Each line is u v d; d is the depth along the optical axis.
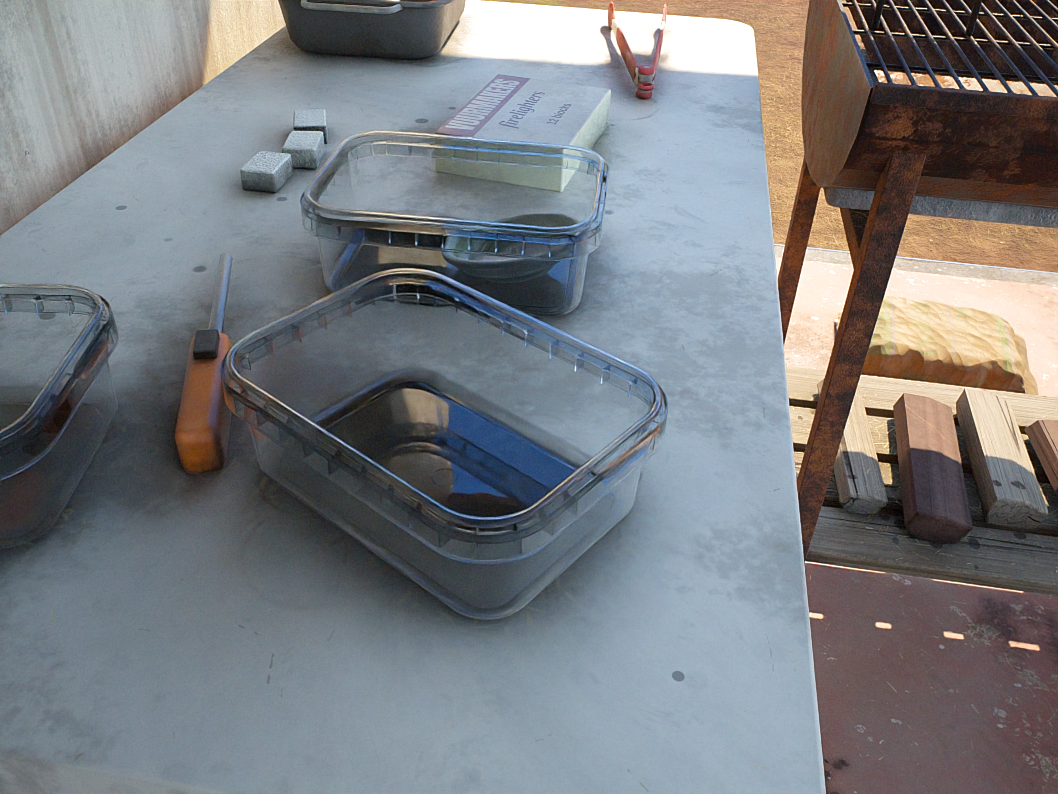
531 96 0.833
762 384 0.552
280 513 0.453
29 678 0.374
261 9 1.176
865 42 1.261
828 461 1.071
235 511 0.453
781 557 0.441
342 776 0.345
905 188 0.871
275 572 0.423
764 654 0.395
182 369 0.545
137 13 0.910
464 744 0.357
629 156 0.821
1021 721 1.239
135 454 0.484
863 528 1.226
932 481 1.236
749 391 0.546
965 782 1.165
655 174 0.792
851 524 1.231
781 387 0.551
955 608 1.391
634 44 1.088
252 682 0.376
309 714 0.365
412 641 0.395
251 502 0.459
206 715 0.363
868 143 0.848
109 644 0.389
